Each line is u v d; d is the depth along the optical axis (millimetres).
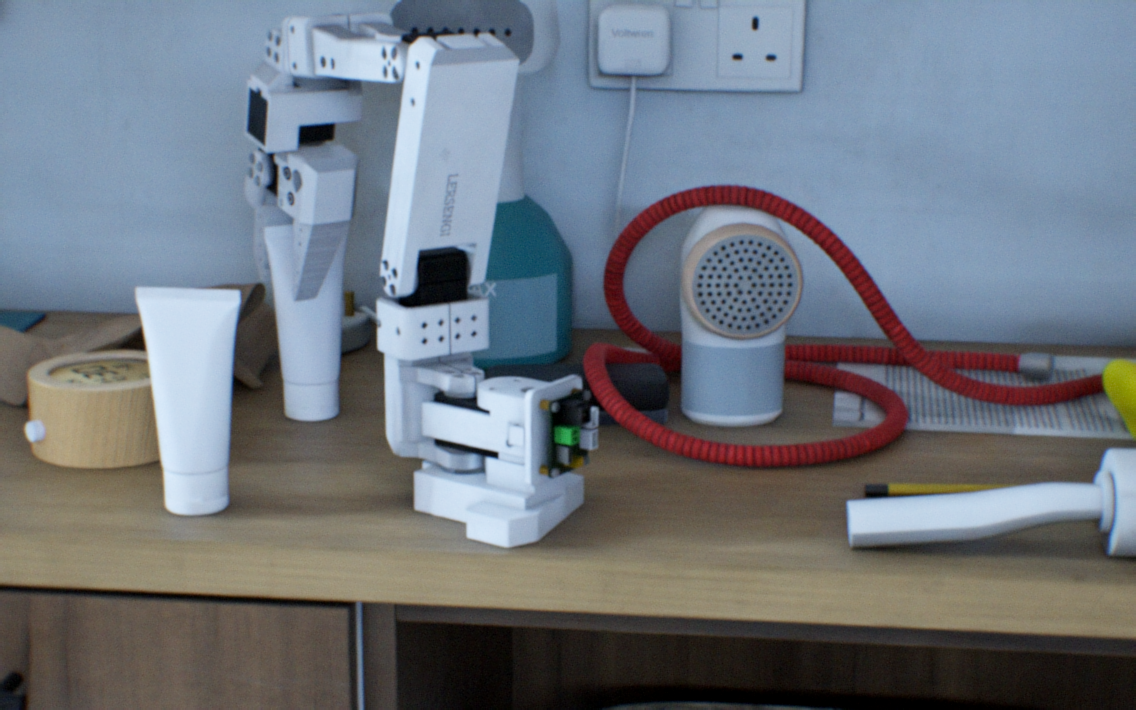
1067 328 1502
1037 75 1457
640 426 1239
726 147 1494
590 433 1106
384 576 1091
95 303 1578
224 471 1141
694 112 1490
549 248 1417
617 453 1249
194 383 1120
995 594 1057
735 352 1286
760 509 1153
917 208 1491
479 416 1113
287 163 1234
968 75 1462
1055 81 1457
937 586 1059
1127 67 1449
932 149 1479
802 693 1568
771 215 1282
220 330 1117
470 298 1162
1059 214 1481
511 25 1296
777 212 1270
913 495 1175
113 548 1104
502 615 1112
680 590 1075
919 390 1382
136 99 1532
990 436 1287
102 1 1515
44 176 1556
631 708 1449
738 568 1069
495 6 1294
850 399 1361
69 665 1126
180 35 1516
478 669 1416
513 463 1111
